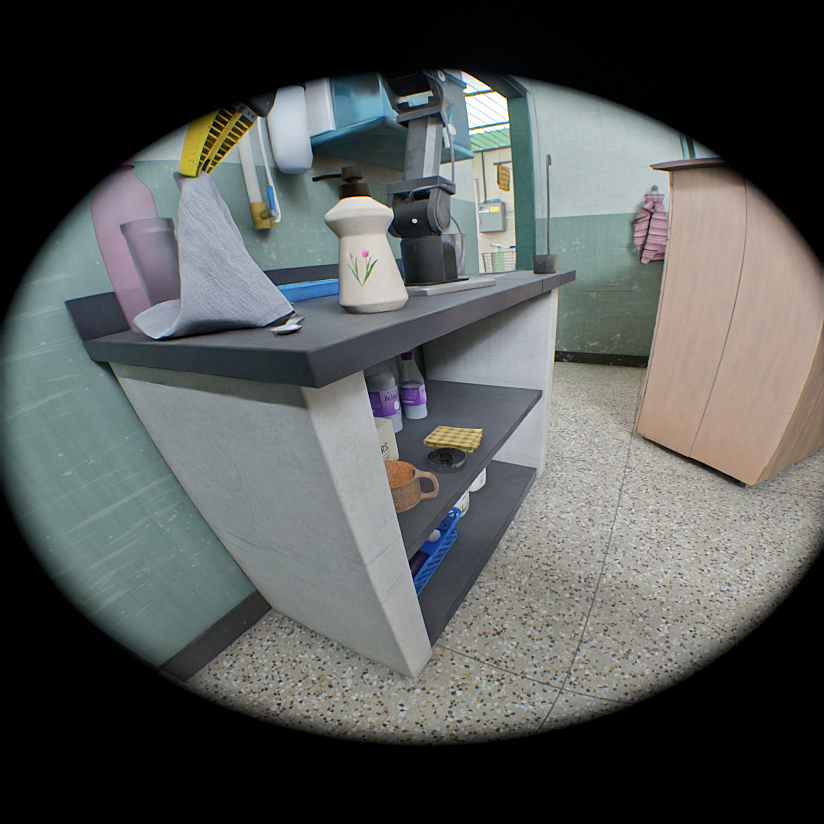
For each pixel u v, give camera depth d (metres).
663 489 1.154
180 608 0.638
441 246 0.553
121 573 0.537
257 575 0.706
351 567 0.442
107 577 0.516
